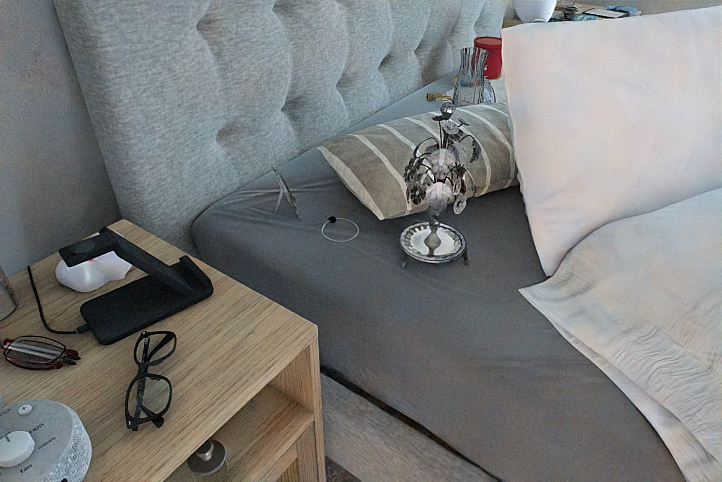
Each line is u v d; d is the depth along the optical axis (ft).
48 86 2.837
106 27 2.561
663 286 2.314
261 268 3.108
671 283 2.292
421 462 2.660
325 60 4.039
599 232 2.655
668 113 2.743
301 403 2.538
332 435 3.003
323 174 3.769
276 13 3.657
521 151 2.747
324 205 3.424
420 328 2.570
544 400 2.263
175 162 3.201
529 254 3.010
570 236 2.743
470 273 2.863
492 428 2.524
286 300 3.112
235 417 2.483
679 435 2.049
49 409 1.657
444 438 2.749
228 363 2.042
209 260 3.481
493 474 2.636
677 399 2.122
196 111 3.196
